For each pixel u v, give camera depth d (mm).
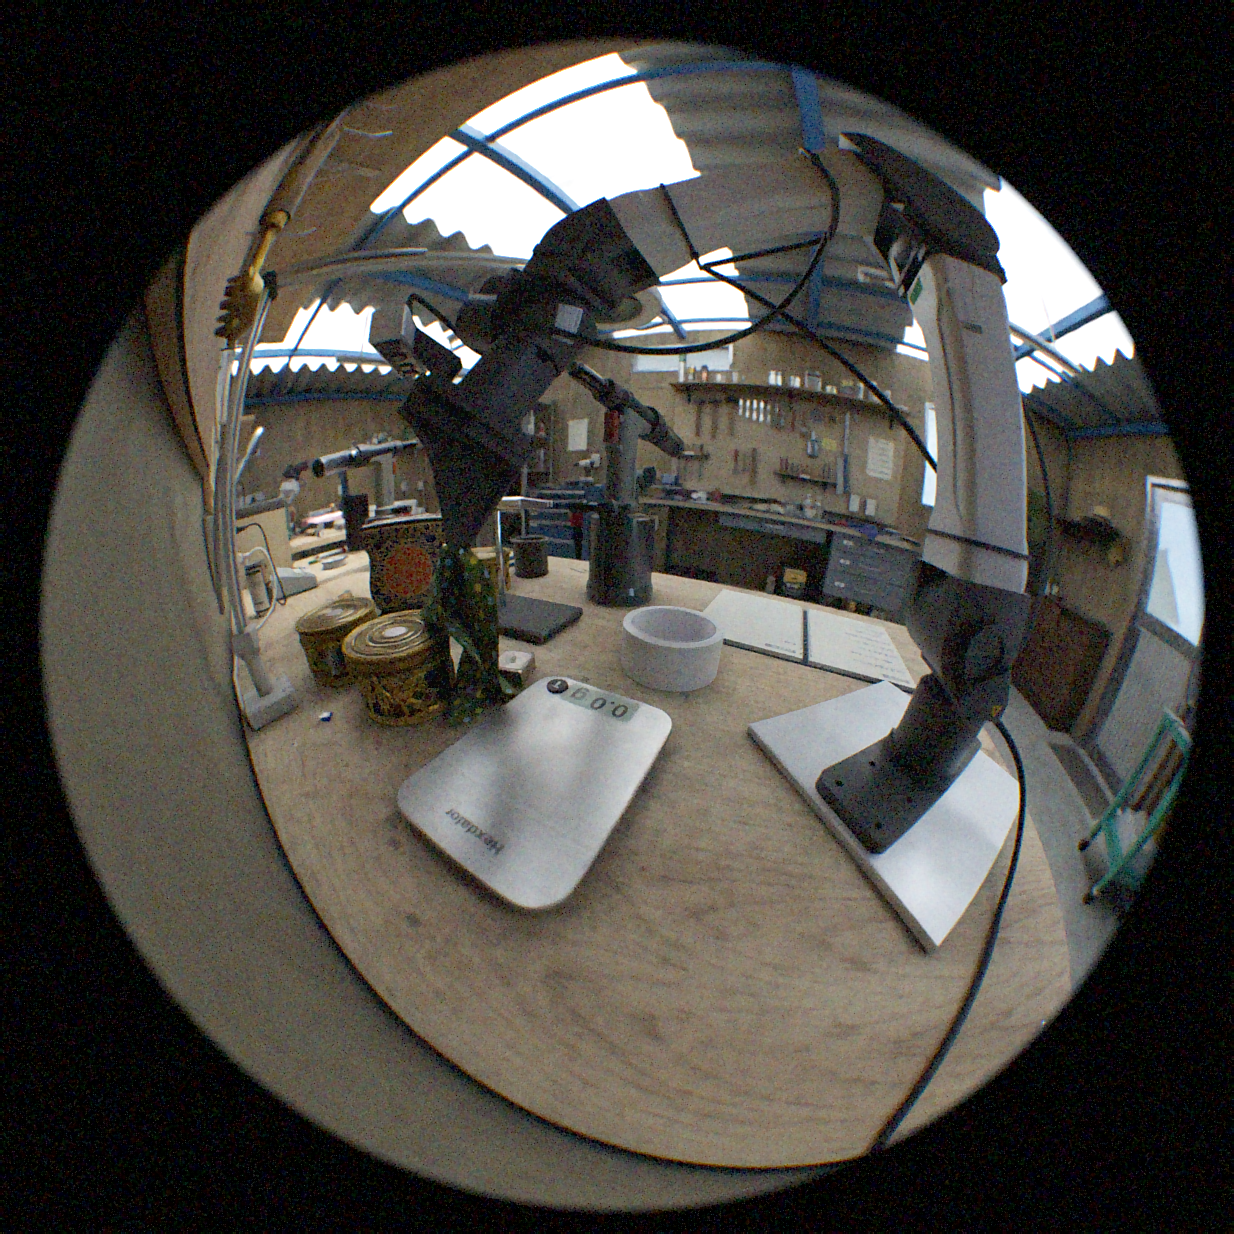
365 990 54
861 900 105
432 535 405
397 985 62
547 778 176
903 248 58
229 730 128
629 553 461
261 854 71
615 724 224
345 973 54
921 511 1760
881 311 1021
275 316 300
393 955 75
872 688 281
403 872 117
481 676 242
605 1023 67
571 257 123
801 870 132
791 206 71
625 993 80
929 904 81
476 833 135
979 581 104
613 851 151
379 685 201
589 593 506
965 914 66
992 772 145
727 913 115
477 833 135
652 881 135
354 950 68
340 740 192
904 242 53
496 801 156
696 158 343
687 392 2239
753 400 2048
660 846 154
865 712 245
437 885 117
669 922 113
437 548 415
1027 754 813
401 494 3743
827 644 381
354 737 199
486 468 207
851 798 153
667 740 215
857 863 127
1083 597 762
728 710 270
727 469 2349
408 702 216
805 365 1780
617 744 206
